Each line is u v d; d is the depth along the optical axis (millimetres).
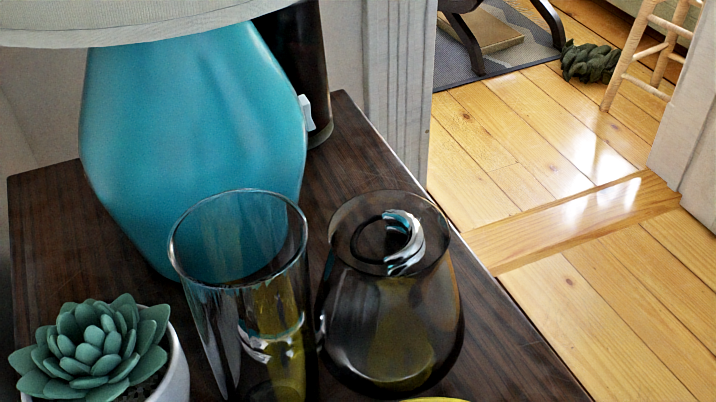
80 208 532
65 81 854
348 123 609
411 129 1136
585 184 1798
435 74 2239
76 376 323
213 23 266
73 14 253
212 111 370
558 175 1830
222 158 380
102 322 320
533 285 1537
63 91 862
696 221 1678
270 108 396
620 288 1522
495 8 2590
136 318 353
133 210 394
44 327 342
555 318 1464
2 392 463
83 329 332
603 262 1584
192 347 427
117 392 314
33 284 472
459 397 394
